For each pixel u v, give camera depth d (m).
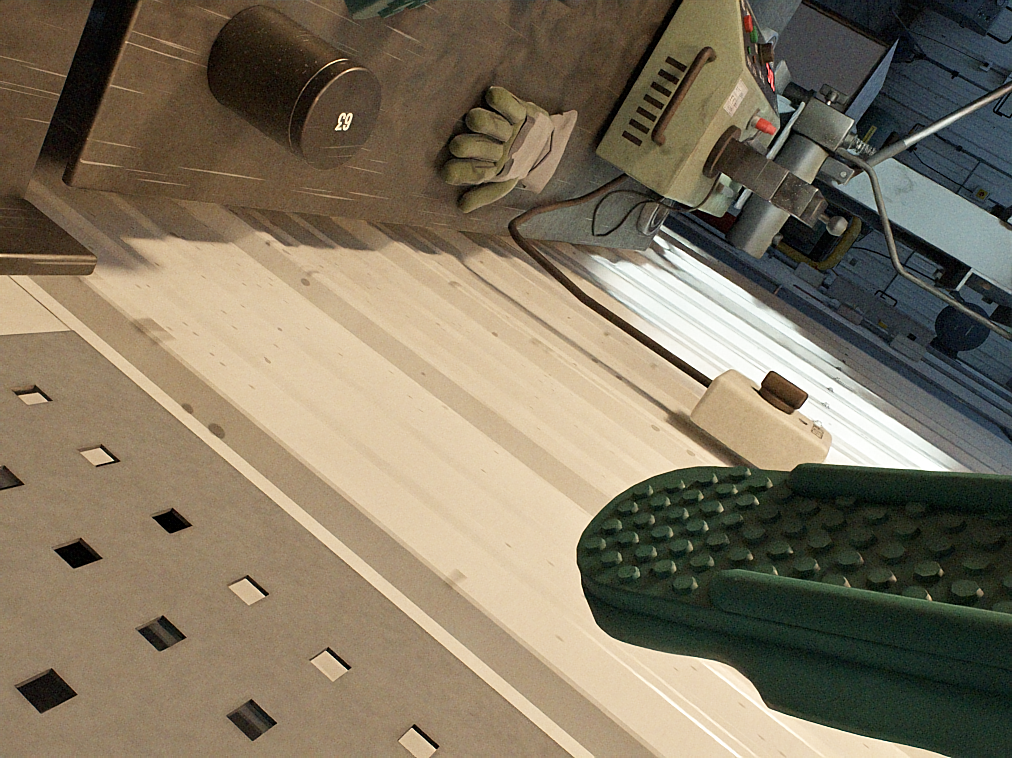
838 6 5.956
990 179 8.262
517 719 0.297
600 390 0.865
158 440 0.327
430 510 0.517
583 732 0.401
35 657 0.220
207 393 0.470
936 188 1.823
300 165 0.689
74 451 0.297
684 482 0.123
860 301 4.863
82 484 0.284
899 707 0.085
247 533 0.307
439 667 0.299
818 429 0.938
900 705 0.085
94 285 0.498
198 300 0.599
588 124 1.136
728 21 1.090
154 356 0.480
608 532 0.118
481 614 0.421
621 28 1.039
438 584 0.428
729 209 4.169
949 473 0.098
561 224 1.284
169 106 0.545
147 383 0.473
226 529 0.303
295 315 0.666
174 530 0.335
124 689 0.226
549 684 0.409
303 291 0.706
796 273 5.114
